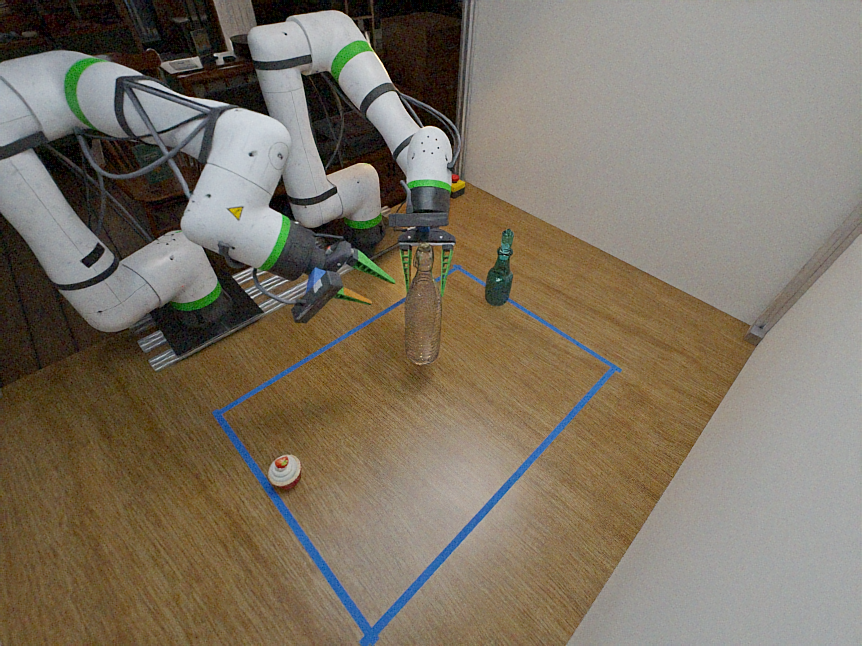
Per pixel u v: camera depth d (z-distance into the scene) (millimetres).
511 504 852
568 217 1518
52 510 826
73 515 821
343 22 992
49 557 768
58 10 3510
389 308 1252
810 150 938
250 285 1314
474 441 950
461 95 1565
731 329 1216
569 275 1378
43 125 685
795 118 930
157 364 1055
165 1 5726
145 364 1087
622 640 462
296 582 748
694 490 650
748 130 1004
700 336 1194
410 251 930
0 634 686
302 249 684
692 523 536
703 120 1062
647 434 970
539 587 750
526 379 1076
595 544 802
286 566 766
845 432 334
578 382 1072
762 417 591
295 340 1155
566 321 1227
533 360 1121
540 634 701
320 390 1040
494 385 1061
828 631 204
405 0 5590
